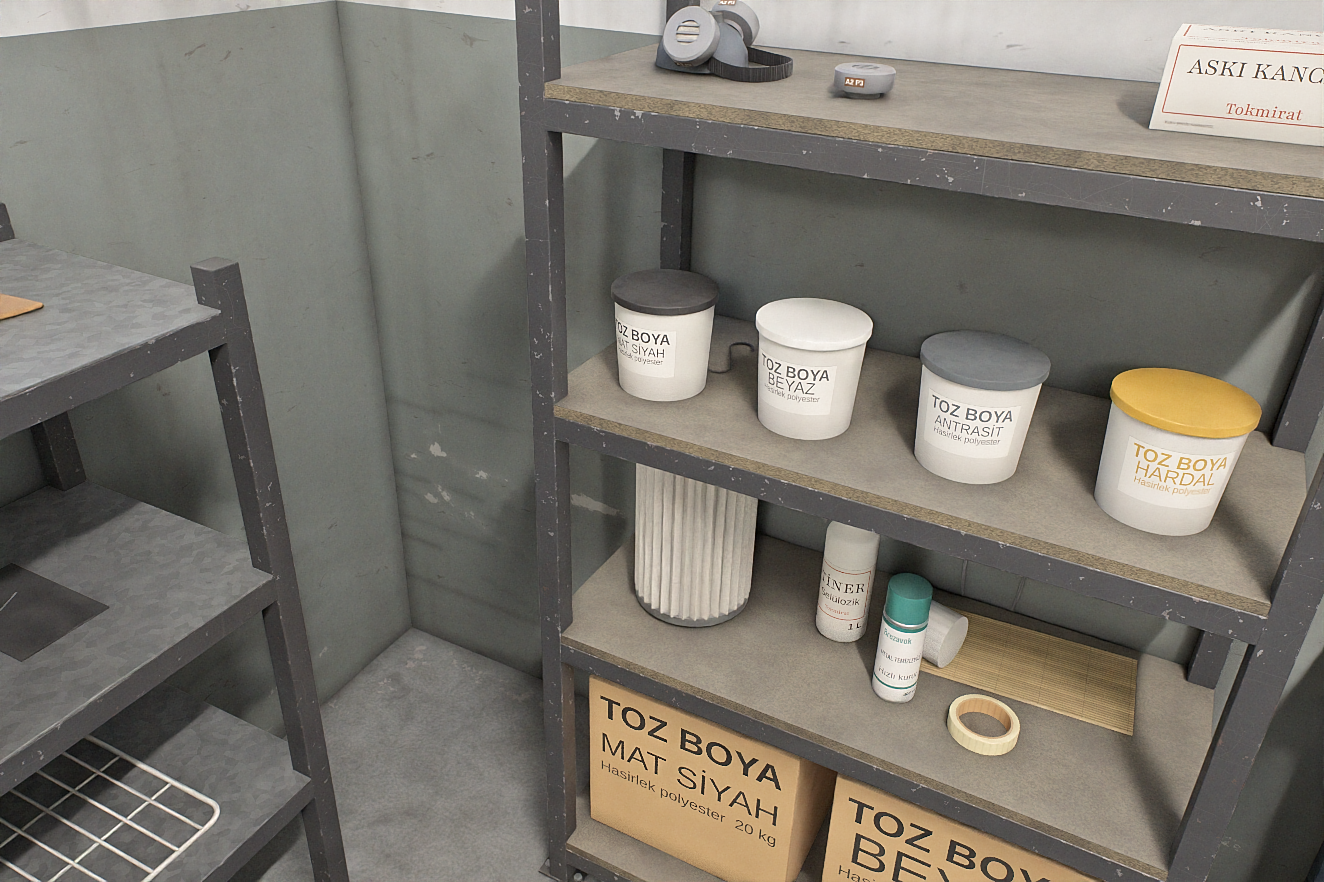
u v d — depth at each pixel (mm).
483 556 2391
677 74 1339
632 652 1655
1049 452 1394
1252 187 959
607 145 1776
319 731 1620
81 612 1357
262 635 2159
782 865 1771
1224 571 1164
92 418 1683
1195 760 1487
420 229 2059
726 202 1714
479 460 2261
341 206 2057
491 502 2300
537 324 1432
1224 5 1285
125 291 1291
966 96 1247
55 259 1384
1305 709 1613
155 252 1710
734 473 1379
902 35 1474
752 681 1603
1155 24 1326
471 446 2254
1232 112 1061
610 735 1845
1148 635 1684
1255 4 1270
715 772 1753
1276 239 1363
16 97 1459
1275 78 1033
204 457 1905
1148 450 1186
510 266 1990
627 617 1732
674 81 1295
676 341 1450
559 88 1259
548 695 1769
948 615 1611
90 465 1701
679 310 1420
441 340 2161
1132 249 1449
